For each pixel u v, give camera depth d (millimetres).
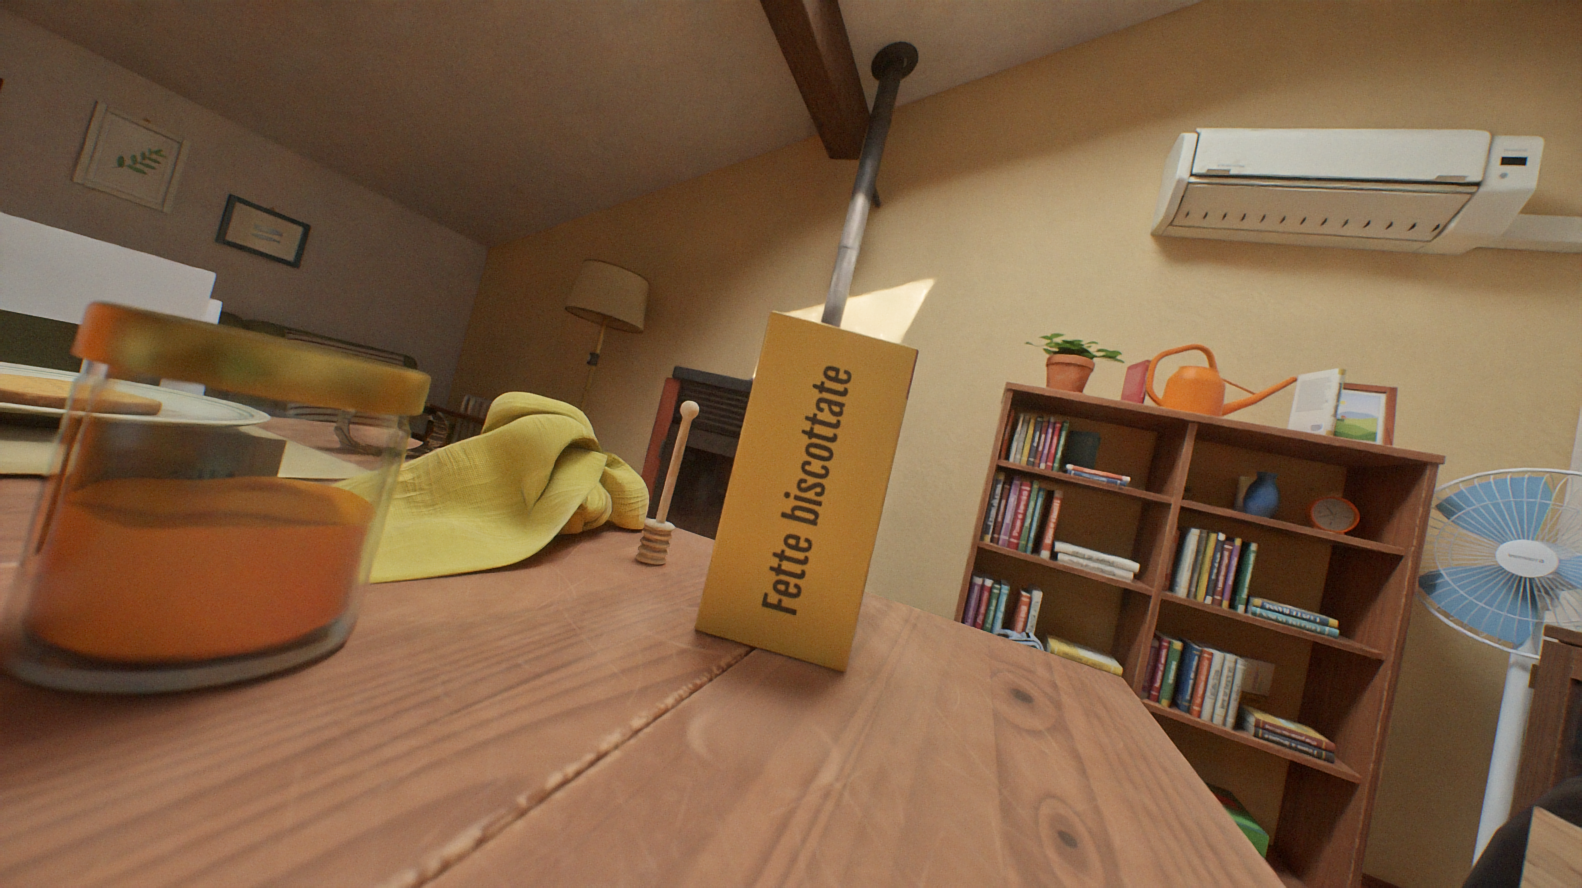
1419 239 1431
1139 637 1389
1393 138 1370
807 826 132
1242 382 1594
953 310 1917
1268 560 1499
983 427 1832
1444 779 1345
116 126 1604
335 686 141
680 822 123
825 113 1878
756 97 1972
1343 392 1404
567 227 2618
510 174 2245
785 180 2225
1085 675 315
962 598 1500
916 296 1971
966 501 1820
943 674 259
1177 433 1452
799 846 125
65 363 1488
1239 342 1609
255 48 1583
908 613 357
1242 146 1484
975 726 211
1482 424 1403
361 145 2000
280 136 1917
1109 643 1604
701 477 1525
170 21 1480
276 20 1508
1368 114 1571
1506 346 1406
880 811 144
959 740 196
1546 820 161
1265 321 1593
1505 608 1091
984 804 159
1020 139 1912
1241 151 1483
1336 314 1537
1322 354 1537
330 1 1472
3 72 1420
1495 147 1308
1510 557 1096
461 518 297
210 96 1726
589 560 302
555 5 1550
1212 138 1512
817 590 234
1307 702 1412
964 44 1836
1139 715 269
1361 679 1251
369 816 105
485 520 304
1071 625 1644
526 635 195
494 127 1981
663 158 2247
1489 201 1316
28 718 108
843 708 199
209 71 1640
